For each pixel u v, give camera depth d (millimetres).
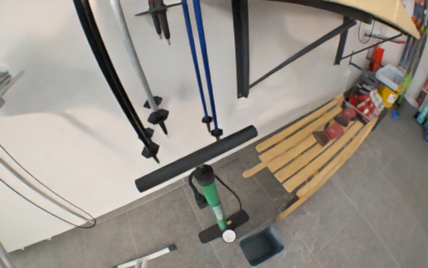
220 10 406
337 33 216
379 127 984
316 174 621
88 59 324
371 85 862
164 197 860
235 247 656
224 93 636
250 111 783
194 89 561
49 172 435
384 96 1102
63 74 304
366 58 1068
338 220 644
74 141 439
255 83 554
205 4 376
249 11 442
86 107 401
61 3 185
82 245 660
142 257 629
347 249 535
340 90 1173
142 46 383
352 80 1192
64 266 546
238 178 892
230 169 936
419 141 795
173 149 704
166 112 419
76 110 387
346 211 662
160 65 447
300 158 670
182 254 652
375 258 445
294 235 649
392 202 598
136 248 673
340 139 704
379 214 588
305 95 934
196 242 688
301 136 749
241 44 514
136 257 641
